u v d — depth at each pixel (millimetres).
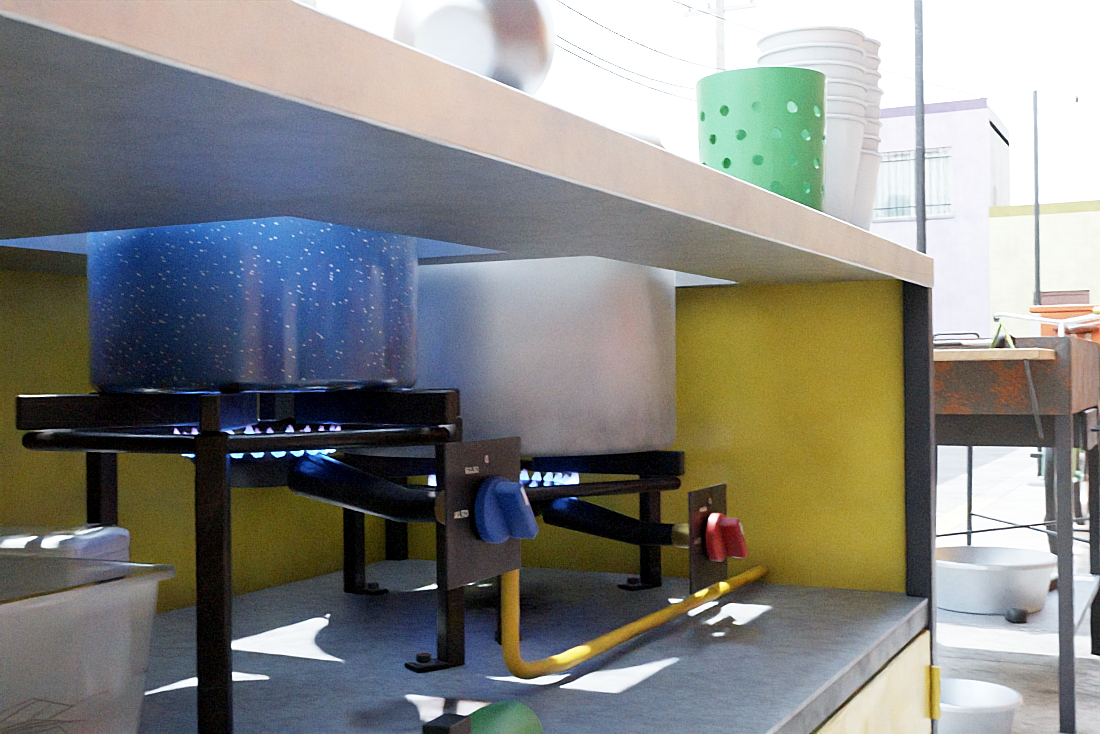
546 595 1266
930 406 1233
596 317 1078
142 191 615
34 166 539
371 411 837
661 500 1379
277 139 484
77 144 490
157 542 1190
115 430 957
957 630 3859
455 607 960
